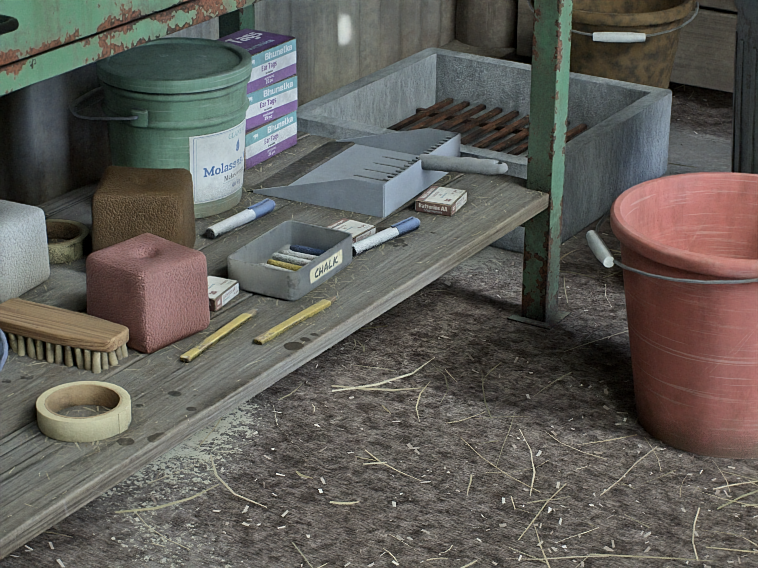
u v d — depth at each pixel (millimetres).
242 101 2553
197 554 2156
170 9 1835
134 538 2187
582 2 3599
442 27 3921
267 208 2571
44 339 2138
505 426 2450
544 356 2645
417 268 2413
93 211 2347
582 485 2310
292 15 3441
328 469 2341
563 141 2664
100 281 2174
